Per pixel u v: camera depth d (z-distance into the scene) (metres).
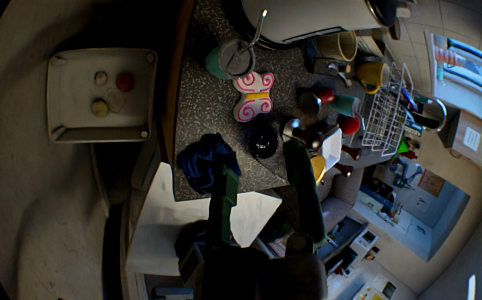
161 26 0.805
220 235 0.132
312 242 0.093
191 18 0.220
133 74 0.453
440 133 1.114
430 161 1.240
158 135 0.575
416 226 2.431
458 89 0.509
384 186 3.549
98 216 0.765
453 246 0.746
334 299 1.234
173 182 0.322
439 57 0.357
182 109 0.262
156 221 0.459
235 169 0.308
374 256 1.648
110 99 0.441
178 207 0.481
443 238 0.971
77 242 0.416
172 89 0.347
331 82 0.412
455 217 0.905
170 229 0.496
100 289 0.447
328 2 0.123
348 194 1.506
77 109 0.380
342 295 1.271
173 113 0.306
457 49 0.283
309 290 0.065
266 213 0.710
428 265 0.988
